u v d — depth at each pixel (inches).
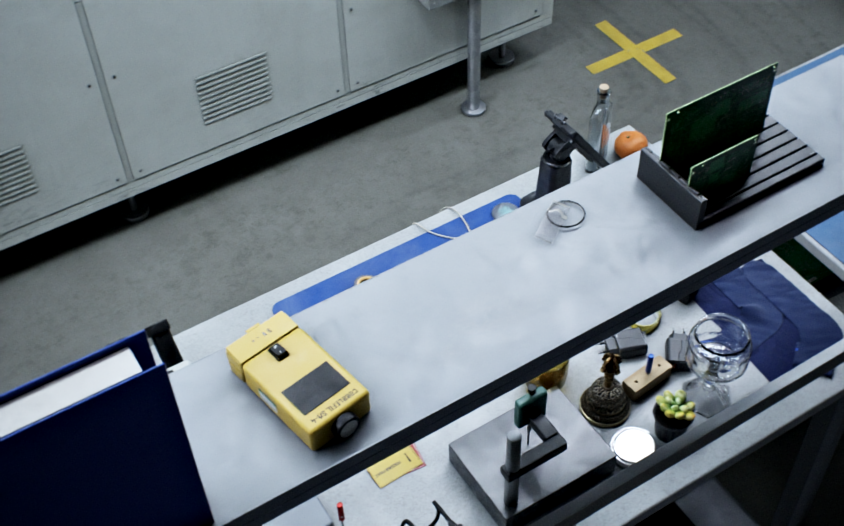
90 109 123.69
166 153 133.27
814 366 75.39
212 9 124.14
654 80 158.77
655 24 167.15
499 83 158.72
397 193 144.69
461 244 62.54
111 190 132.49
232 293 134.06
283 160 148.94
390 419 55.05
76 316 132.02
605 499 69.70
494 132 152.06
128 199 140.71
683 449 71.51
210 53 127.69
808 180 65.52
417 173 147.05
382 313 59.39
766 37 164.84
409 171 147.31
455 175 146.73
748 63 160.99
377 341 58.19
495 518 73.72
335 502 75.37
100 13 116.99
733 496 115.57
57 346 129.17
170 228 141.10
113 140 127.96
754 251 62.09
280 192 145.04
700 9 169.42
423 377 56.67
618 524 74.07
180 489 48.45
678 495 76.11
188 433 54.65
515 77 159.53
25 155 122.87
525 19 152.24
